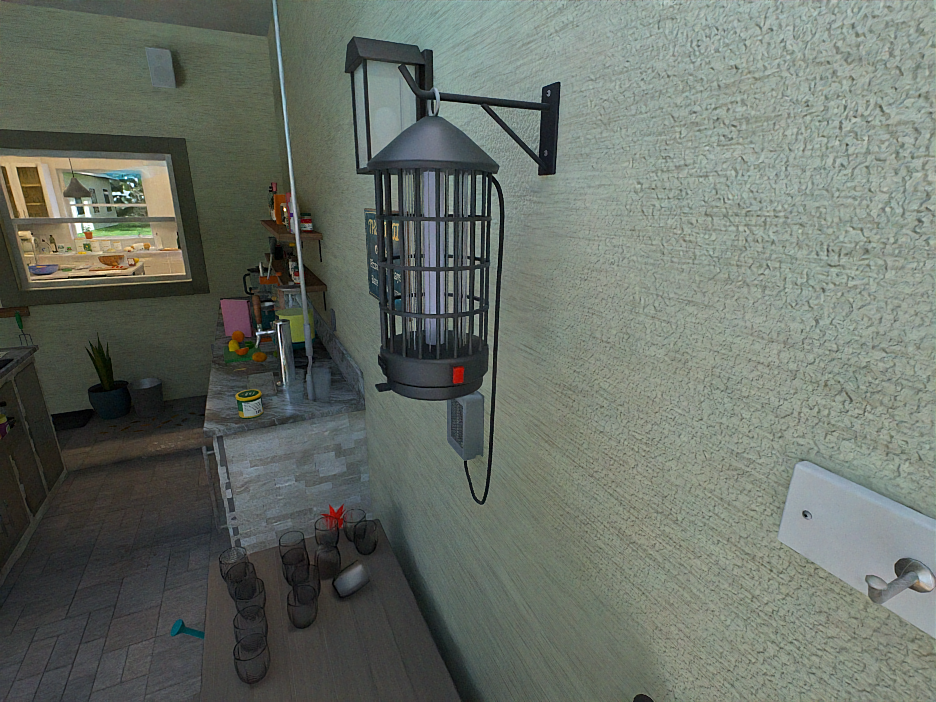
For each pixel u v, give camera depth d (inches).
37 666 75.17
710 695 21.50
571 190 25.92
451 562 52.36
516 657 40.00
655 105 20.21
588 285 25.63
